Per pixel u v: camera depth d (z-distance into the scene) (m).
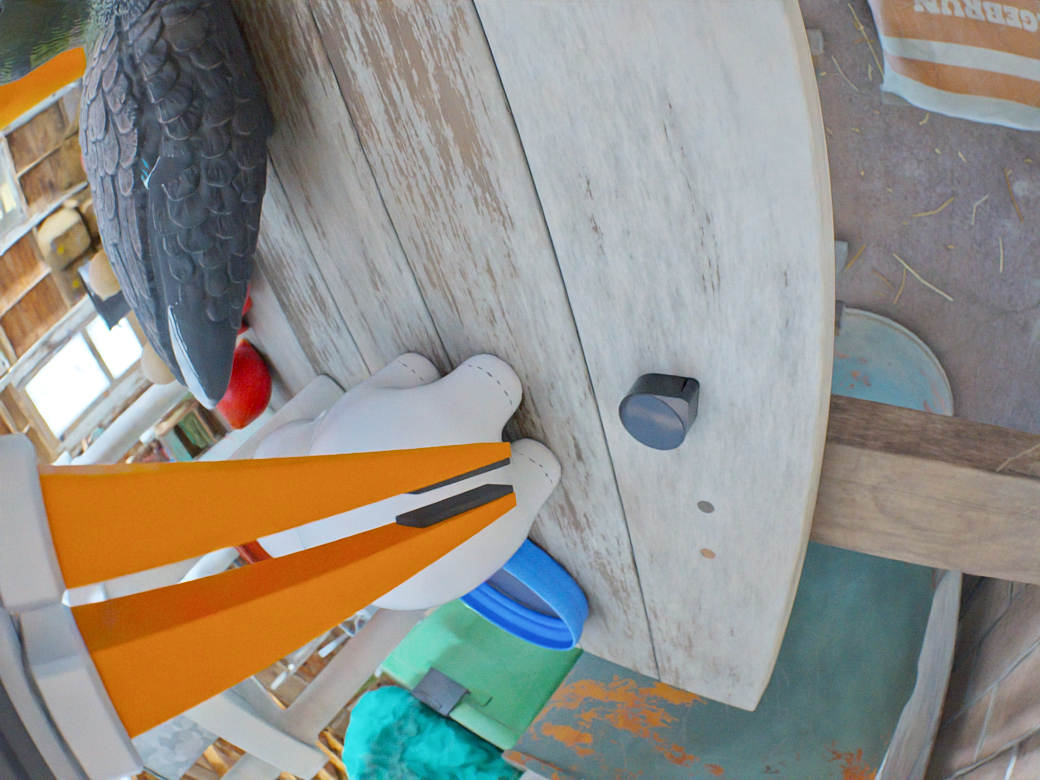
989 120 0.393
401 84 0.206
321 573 0.081
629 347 0.230
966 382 0.790
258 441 0.397
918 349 0.813
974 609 0.926
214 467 0.069
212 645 0.060
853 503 0.252
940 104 0.419
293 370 0.498
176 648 0.055
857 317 0.881
